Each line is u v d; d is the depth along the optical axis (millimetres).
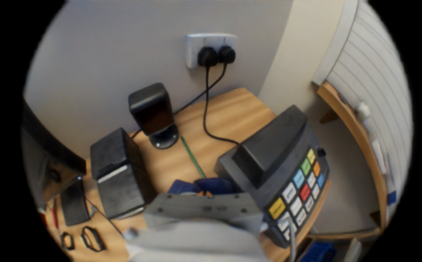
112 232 113
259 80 567
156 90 185
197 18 180
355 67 139
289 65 432
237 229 51
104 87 162
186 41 210
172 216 76
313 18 190
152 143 274
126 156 163
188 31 199
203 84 368
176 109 378
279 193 166
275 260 121
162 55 212
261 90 664
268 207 152
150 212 75
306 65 358
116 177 145
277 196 163
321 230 450
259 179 144
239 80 467
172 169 255
